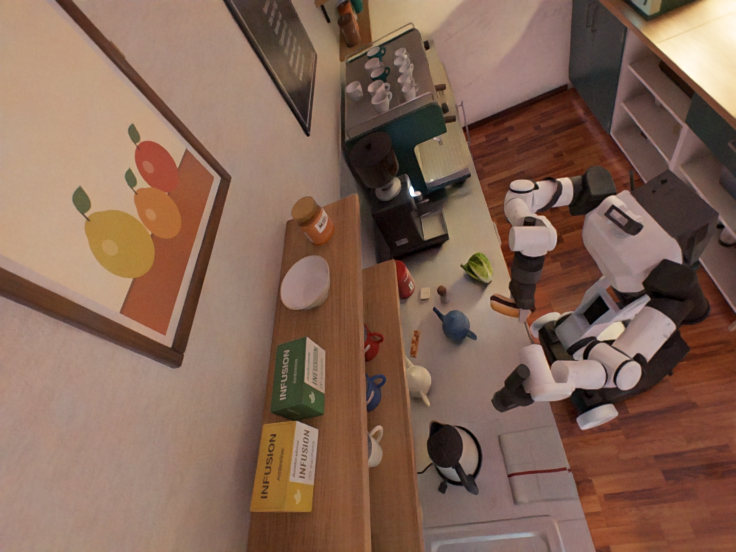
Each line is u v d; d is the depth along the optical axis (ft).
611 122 8.307
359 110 5.528
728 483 5.075
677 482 5.301
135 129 1.856
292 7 4.829
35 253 1.290
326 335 2.399
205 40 2.724
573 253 7.769
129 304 1.591
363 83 5.927
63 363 1.316
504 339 4.473
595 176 3.816
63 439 1.258
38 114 1.414
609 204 3.304
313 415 2.102
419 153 6.484
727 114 4.742
